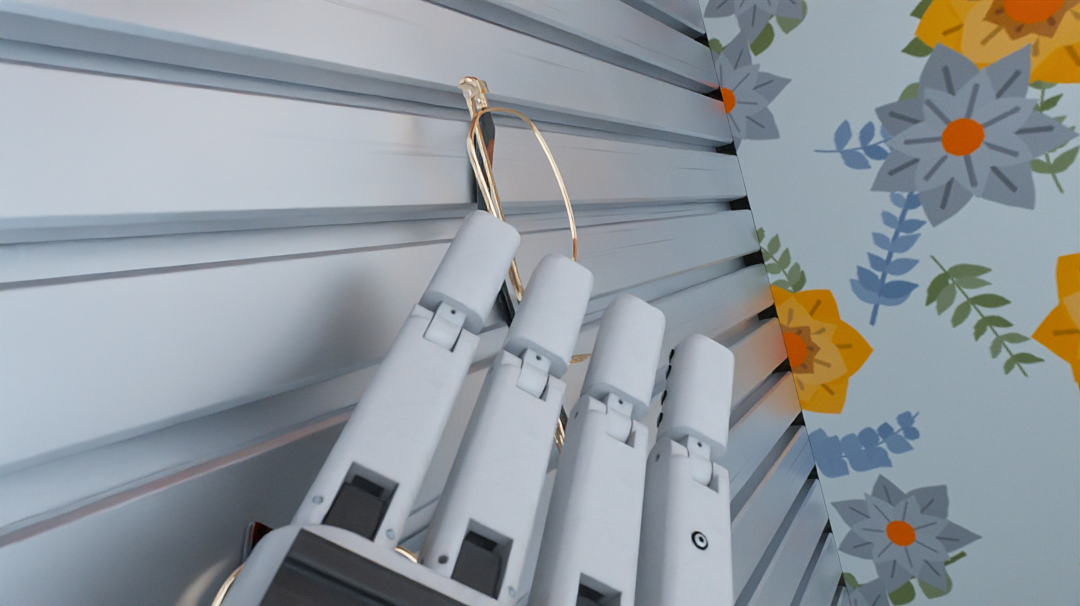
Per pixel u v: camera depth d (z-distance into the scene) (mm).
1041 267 357
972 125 364
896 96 381
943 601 405
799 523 383
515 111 198
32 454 98
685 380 153
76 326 106
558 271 153
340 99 179
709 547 124
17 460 97
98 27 120
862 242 401
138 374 112
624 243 272
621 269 266
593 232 253
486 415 121
